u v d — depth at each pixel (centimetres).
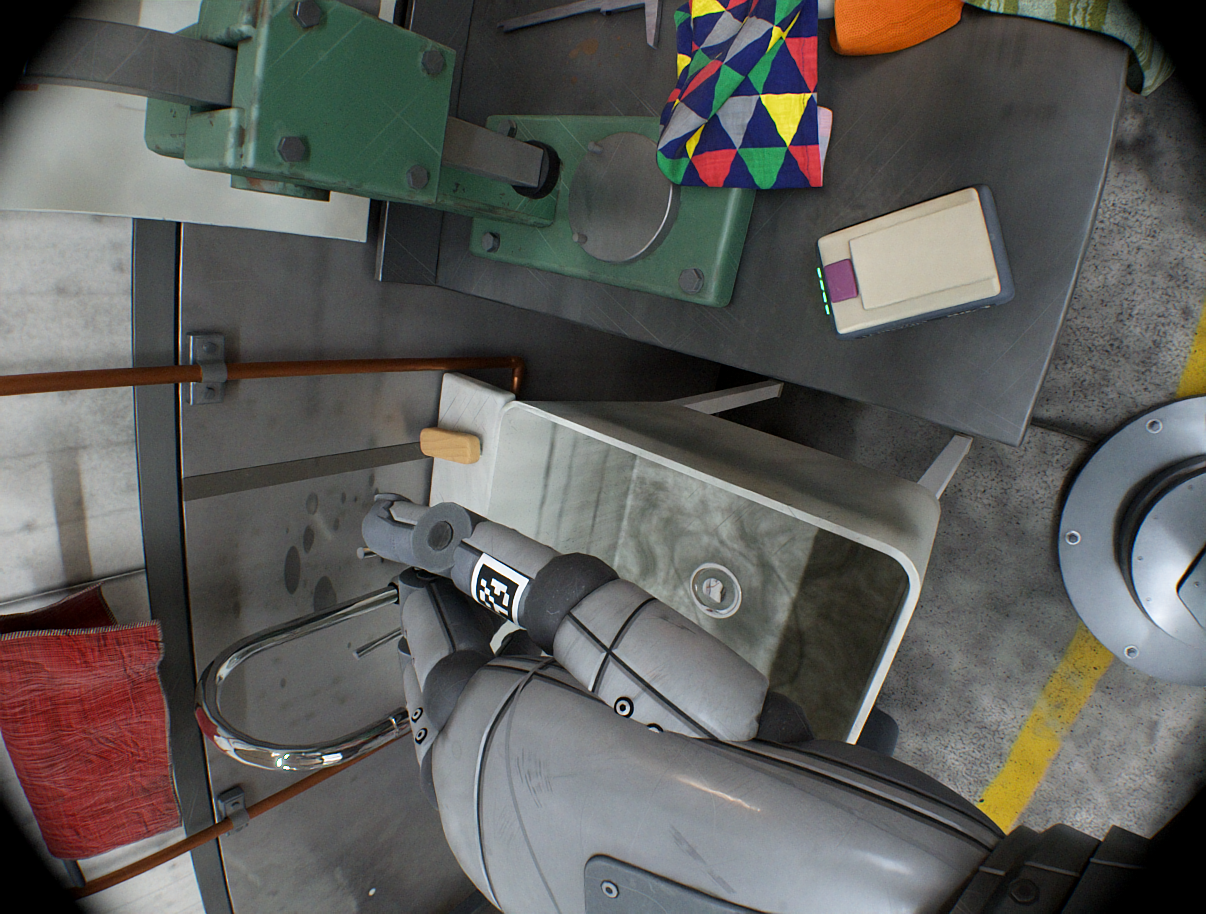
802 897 7.6
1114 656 104.6
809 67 39.4
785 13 36.6
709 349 50.6
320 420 67.0
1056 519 108.8
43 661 42.1
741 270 48.0
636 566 102.0
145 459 52.9
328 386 66.4
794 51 39.0
